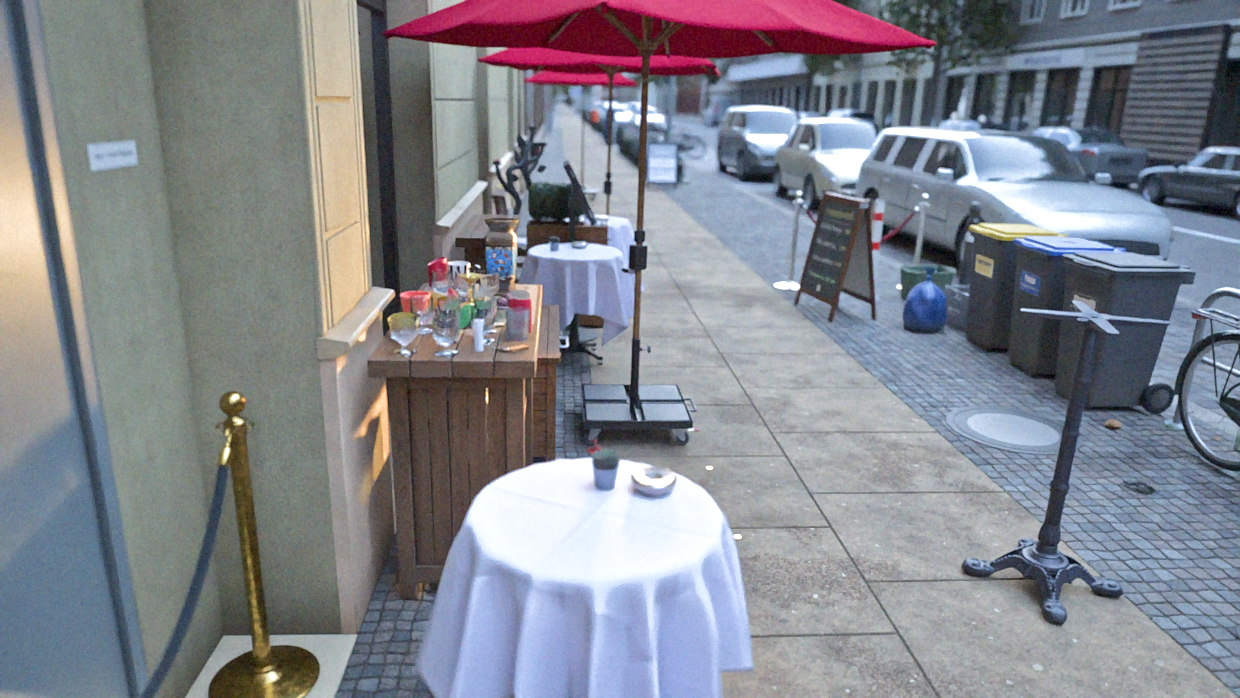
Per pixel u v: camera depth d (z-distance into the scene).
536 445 3.915
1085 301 4.842
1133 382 4.827
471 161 6.389
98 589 1.957
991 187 8.522
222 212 2.264
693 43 4.784
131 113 2.048
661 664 1.878
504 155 10.298
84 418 1.880
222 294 2.329
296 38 2.147
